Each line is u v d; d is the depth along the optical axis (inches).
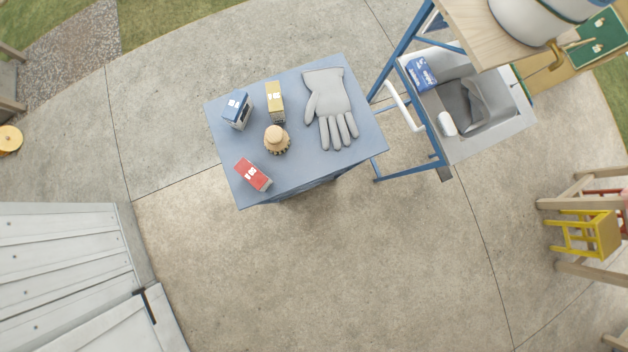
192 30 66.41
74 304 32.07
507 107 30.22
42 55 66.39
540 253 57.72
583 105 64.40
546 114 63.57
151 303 49.54
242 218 59.19
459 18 18.19
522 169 61.07
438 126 28.23
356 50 65.40
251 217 59.23
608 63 68.93
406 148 61.66
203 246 58.20
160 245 58.11
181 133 62.03
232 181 23.32
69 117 62.87
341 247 58.34
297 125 24.07
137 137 61.91
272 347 54.89
